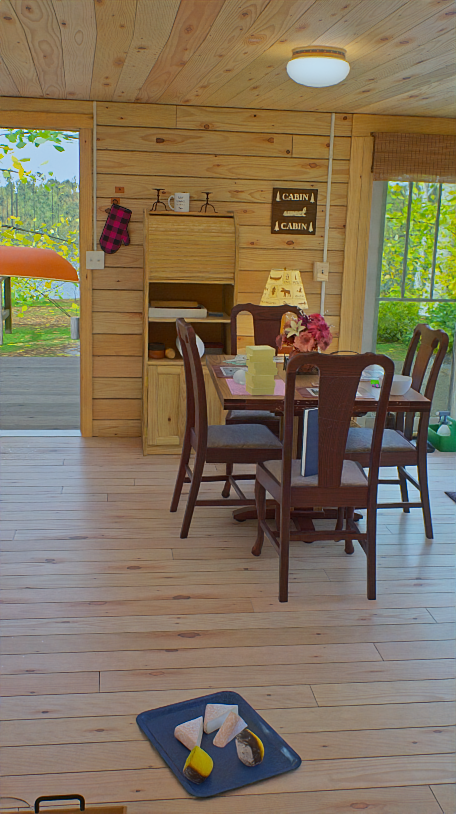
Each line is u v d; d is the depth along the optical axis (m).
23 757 2.468
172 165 5.589
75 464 5.279
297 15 2.911
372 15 2.875
